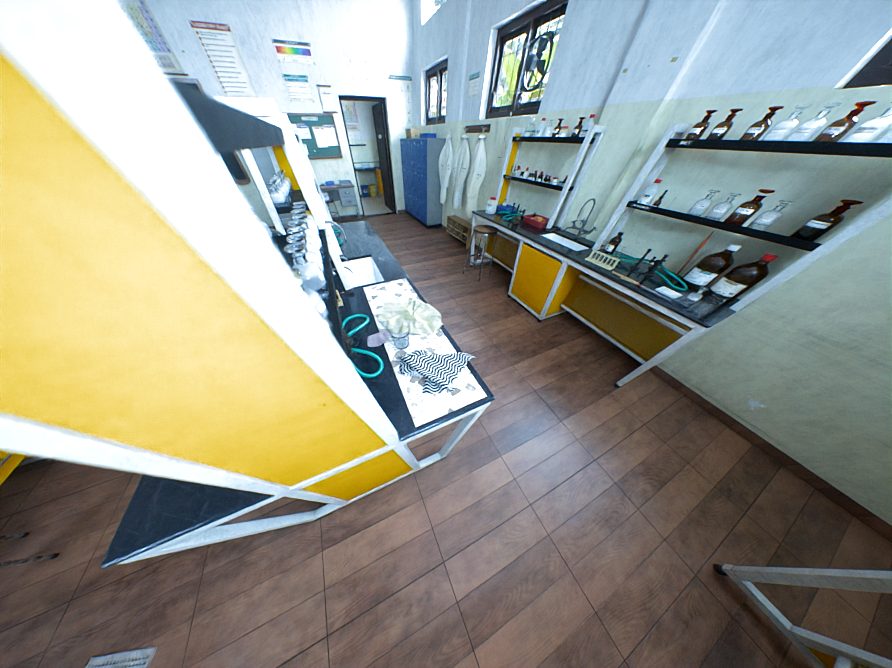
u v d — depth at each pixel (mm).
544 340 2044
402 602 879
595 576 931
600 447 1337
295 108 3406
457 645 799
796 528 1034
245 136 264
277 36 2859
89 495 1126
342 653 783
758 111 986
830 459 1083
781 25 874
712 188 1187
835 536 1009
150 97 88
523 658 776
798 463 1184
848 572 618
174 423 235
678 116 1216
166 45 2567
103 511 1078
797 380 1112
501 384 1685
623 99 1372
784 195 993
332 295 583
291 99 3320
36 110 82
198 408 234
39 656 756
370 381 774
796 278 1030
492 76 2374
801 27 840
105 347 154
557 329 2161
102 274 125
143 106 89
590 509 1108
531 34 1888
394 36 3277
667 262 1468
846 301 930
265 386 254
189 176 109
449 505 1128
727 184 1135
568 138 1627
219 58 2795
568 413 1506
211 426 264
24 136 85
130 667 741
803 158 923
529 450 1329
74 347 145
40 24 69
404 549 1001
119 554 438
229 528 655
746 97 1002
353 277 1656
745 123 1027
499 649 792
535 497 1151
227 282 159
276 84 3153
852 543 989
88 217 108
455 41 2526
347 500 1048
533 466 1263
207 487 531
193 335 175
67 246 112
